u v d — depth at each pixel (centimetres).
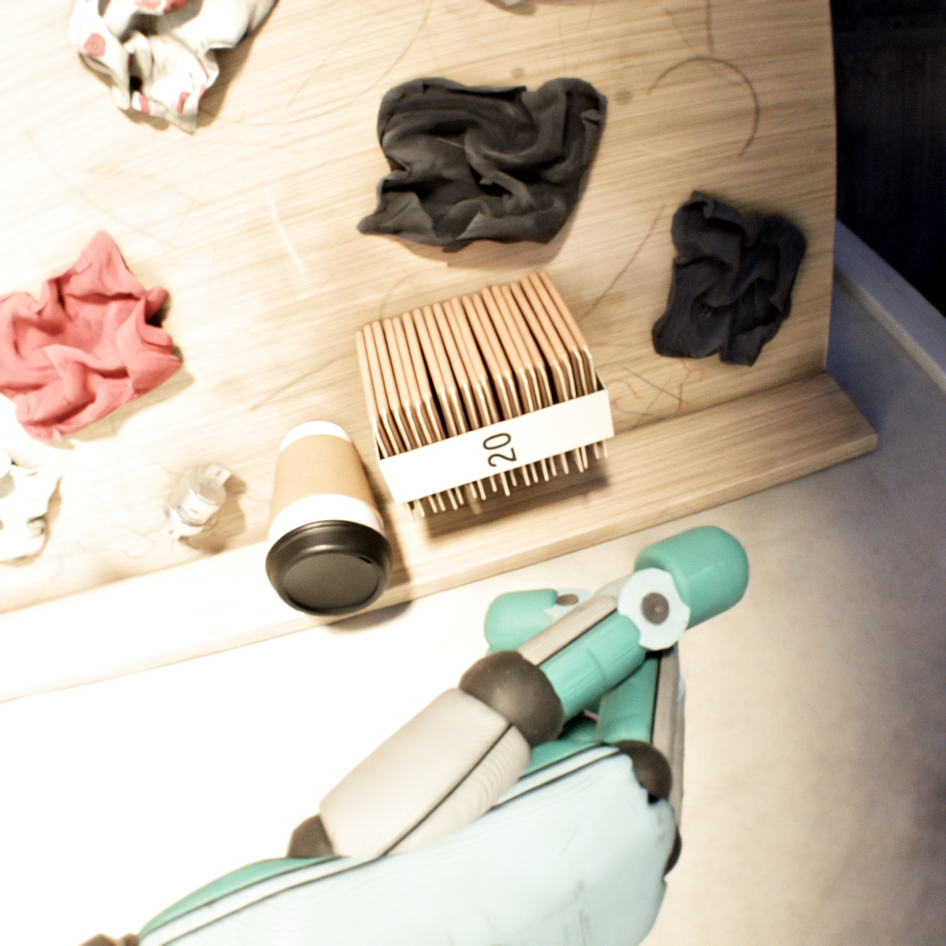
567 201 40.2
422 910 11.8
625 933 14.3
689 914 31.7
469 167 38.6
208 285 40.0
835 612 41.3
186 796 41.5
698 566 16.5
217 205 37.3
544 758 14.4
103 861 38.8
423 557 48.6
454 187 39.1
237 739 43.8
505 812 13.2
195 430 45.8
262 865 12.5
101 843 39.7
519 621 20.5
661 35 35.6
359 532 39.6
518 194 38.8
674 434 51.4
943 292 164.8
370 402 38.7
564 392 37.8
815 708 37.6
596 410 38.7
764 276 44.7
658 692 16.3
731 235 43.1
